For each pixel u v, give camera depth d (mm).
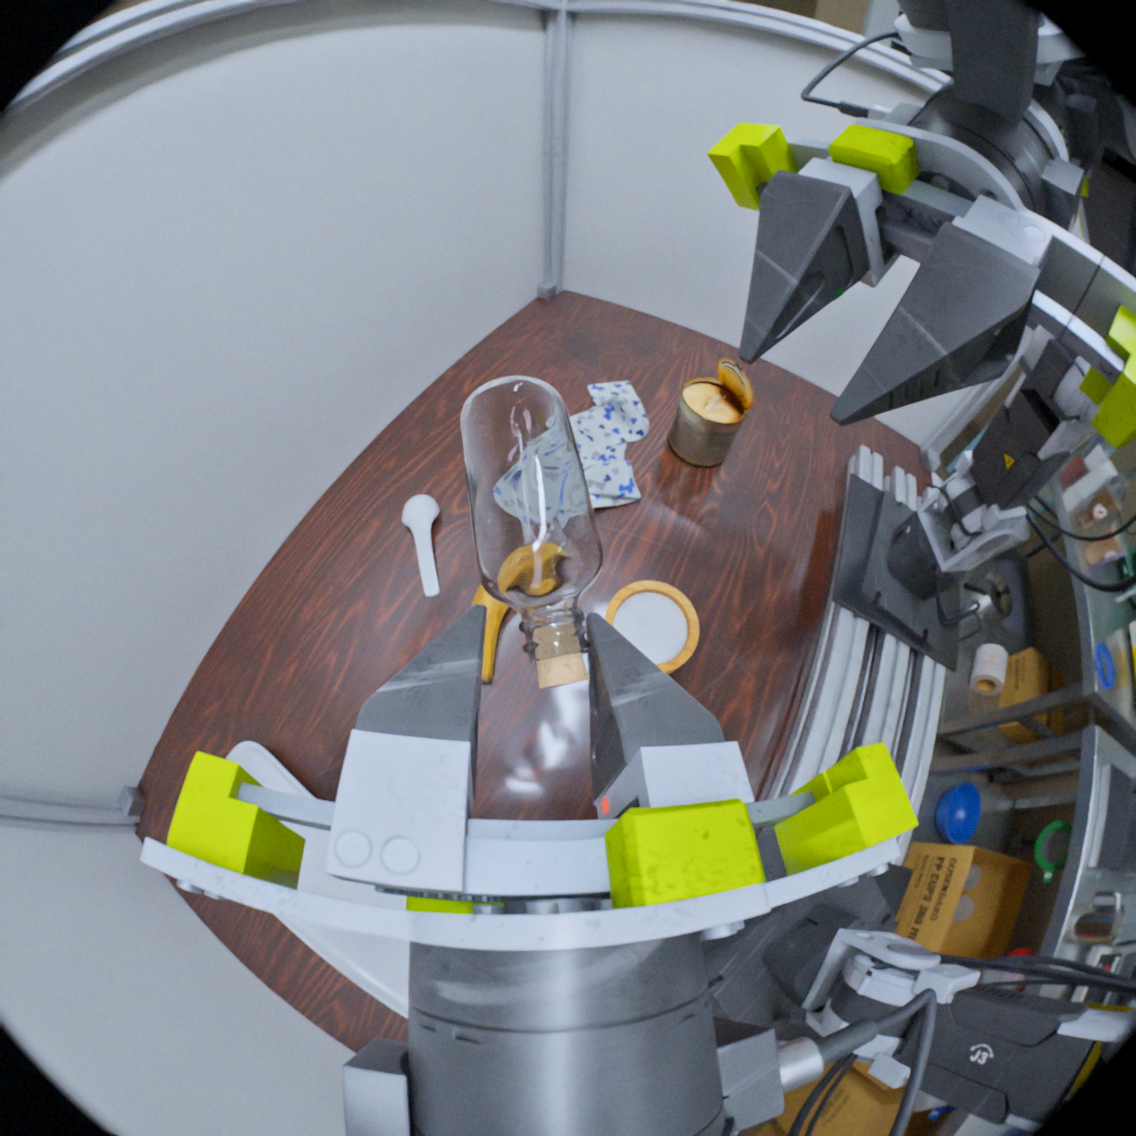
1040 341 128
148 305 169
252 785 64
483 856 59
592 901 60
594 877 59
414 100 235
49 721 170
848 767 77
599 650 118
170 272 170
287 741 343
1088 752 368
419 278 427
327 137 202
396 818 57
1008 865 608
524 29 232
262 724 348
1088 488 640
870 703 345
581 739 364
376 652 391
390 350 458
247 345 279
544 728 367
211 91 86
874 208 68
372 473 490
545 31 251
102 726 238
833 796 71
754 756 357
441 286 469
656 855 52
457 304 519
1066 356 109
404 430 523
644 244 557
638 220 522
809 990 170
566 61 301
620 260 602
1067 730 788
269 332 293
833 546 465
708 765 75
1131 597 489
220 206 171
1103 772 317
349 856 50
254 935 242
